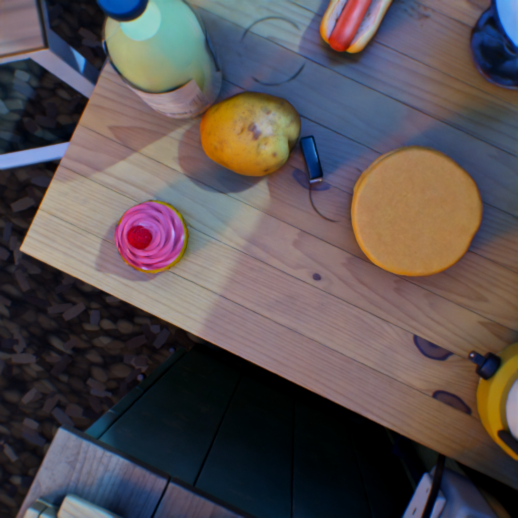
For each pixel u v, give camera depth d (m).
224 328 0.839
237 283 0.837
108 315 1.753
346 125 0.829
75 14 1.741
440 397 0.831
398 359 0.832
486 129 0.823
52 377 1.761
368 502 1.180
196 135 0.835
